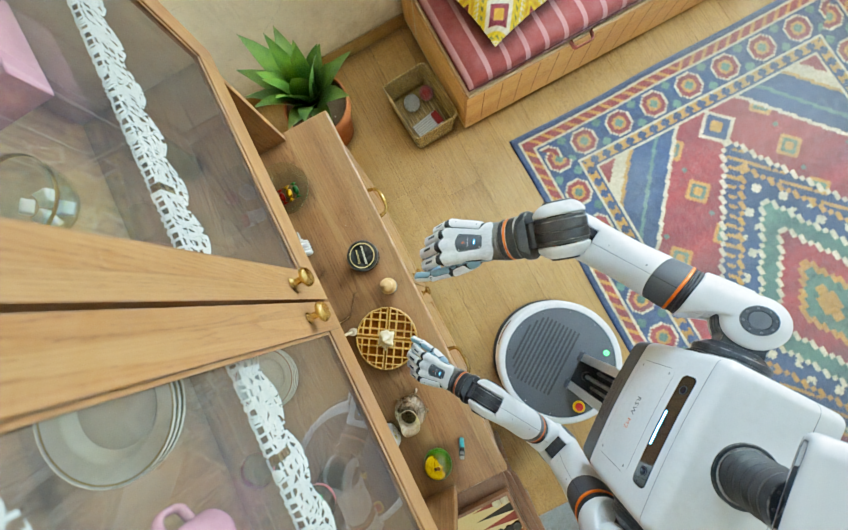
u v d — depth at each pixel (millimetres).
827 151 1651
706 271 1653
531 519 1170
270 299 438
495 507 1106
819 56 1689
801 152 1660
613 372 1122
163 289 281
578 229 408
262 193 599
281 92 1470
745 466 446
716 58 1725
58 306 207
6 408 159
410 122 1817
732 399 483
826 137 1656
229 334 331
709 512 474
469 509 1103
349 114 1608
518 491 1180
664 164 1705
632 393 648
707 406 488
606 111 1746
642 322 1657
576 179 1731
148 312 257
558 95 1776
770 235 1643
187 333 282
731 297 550
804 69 1689
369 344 951
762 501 405
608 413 692
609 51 1773
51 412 177
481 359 1706
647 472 522
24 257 197
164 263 296
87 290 222
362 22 1723
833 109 1664
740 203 1664
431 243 550
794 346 1598
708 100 1711
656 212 1691
